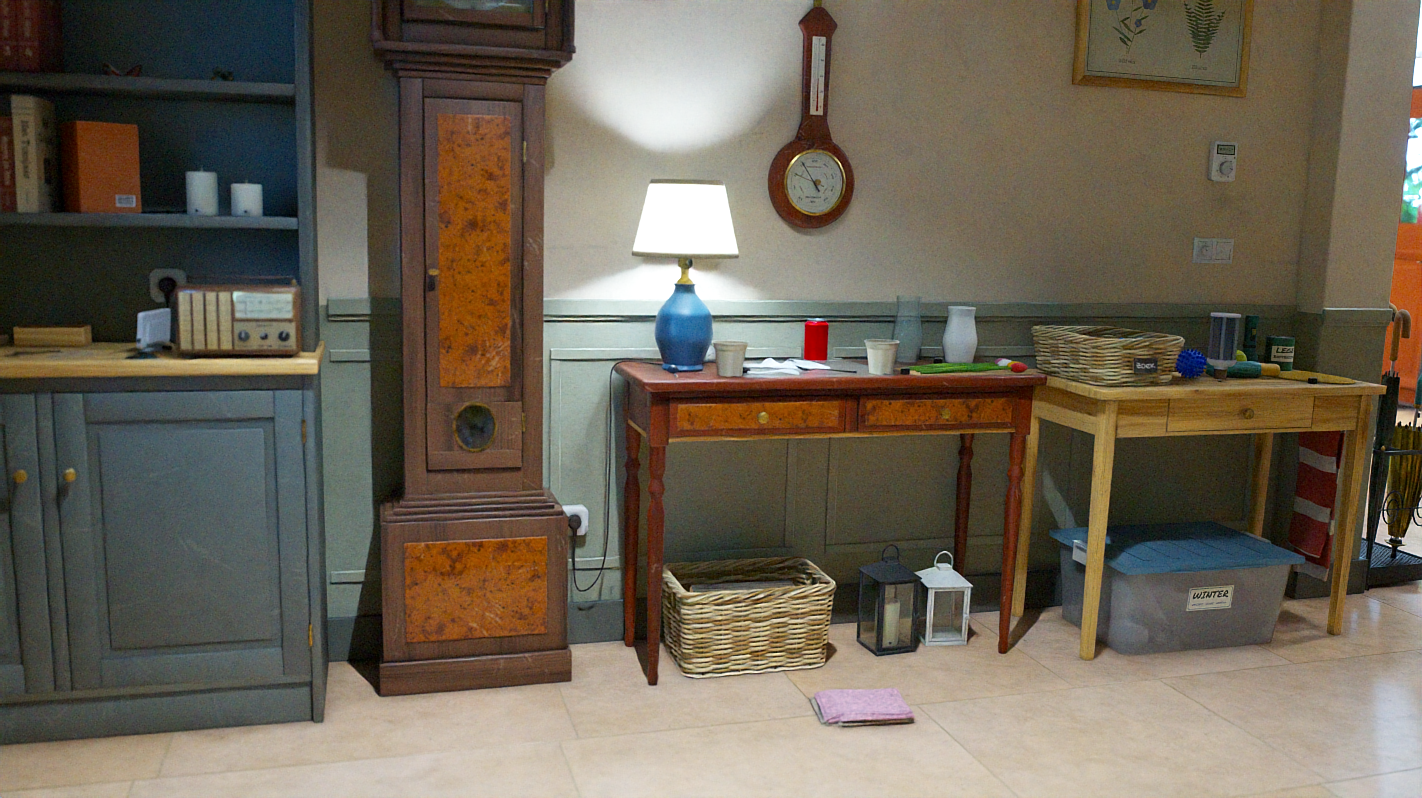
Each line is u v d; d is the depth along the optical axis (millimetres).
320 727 2660
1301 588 3786
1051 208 3455
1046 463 3591
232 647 2605
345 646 3052
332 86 2843
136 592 2524
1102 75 3417
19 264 2693
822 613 3071
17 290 2701
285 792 2355
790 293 3265
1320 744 2701
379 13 2594
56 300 2728
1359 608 3709
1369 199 3637
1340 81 3559
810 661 3091
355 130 2874
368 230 2921
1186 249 3612
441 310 2761
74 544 2470
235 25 2743
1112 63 3420
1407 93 3615
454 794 2371
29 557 2448
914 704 2886
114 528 2490
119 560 2504
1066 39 3382
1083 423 3203
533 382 2867
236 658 2604
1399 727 2802
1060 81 3397
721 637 3000
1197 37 3488
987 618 3538
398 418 3016
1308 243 3703
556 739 2638
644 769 2506
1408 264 8349
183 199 2772
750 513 3337
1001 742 2682
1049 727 2769
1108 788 2468
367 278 2938
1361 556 4042
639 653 3179
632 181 3090
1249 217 3661
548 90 2991
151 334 2597
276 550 2599
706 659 3004
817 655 3094
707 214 2853
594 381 3147
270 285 2551
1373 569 3908
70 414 2427
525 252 2811
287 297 2523
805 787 2444
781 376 2921
